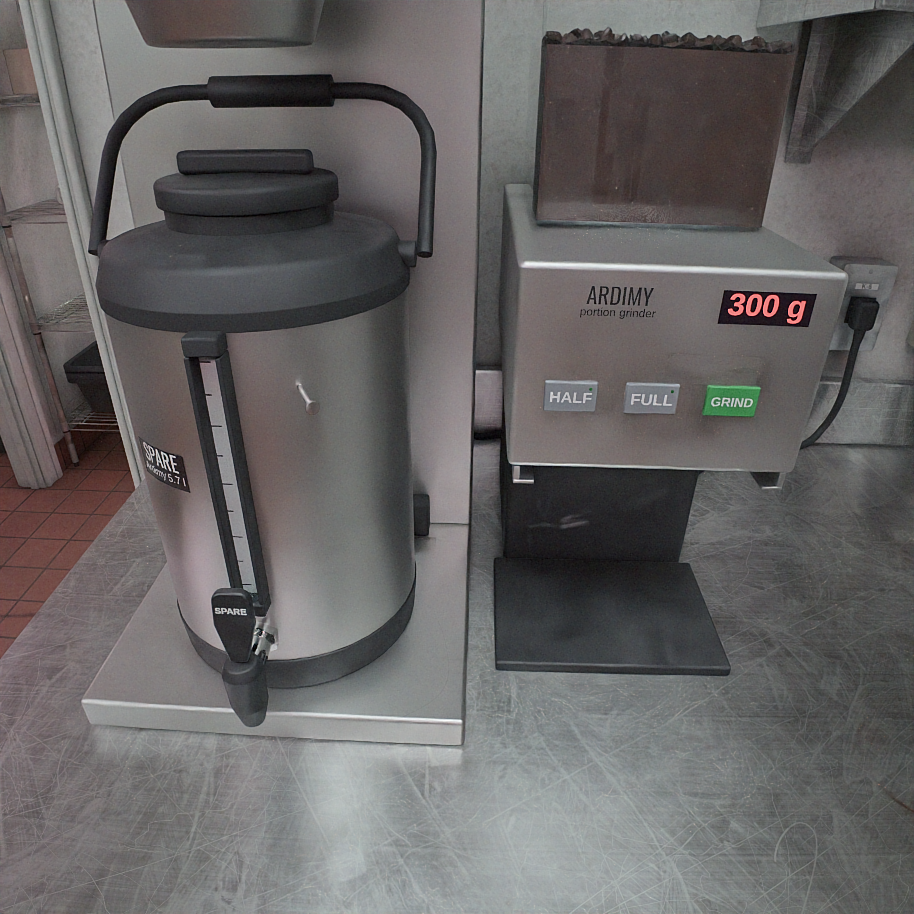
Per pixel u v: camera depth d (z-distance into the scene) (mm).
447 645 579
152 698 524
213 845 451
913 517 804
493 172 822
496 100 781
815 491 854
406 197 564
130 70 520
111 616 645
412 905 420
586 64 451
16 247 2202
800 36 730
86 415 2755
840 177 805
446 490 712
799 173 805
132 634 584
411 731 517
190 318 377
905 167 794
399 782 497
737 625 644
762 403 452
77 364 2544
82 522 2302
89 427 2769
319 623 506
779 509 818
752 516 805
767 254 442
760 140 470
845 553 742
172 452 434
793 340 429
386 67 514
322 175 431
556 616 637
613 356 440
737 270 409
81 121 806
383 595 536
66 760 505
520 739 531
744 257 433
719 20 727
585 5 727
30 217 2333
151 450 446
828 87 715
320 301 391
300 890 426
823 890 424
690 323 426
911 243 840
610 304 422
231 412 396
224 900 419
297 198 404
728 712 554
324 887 428
